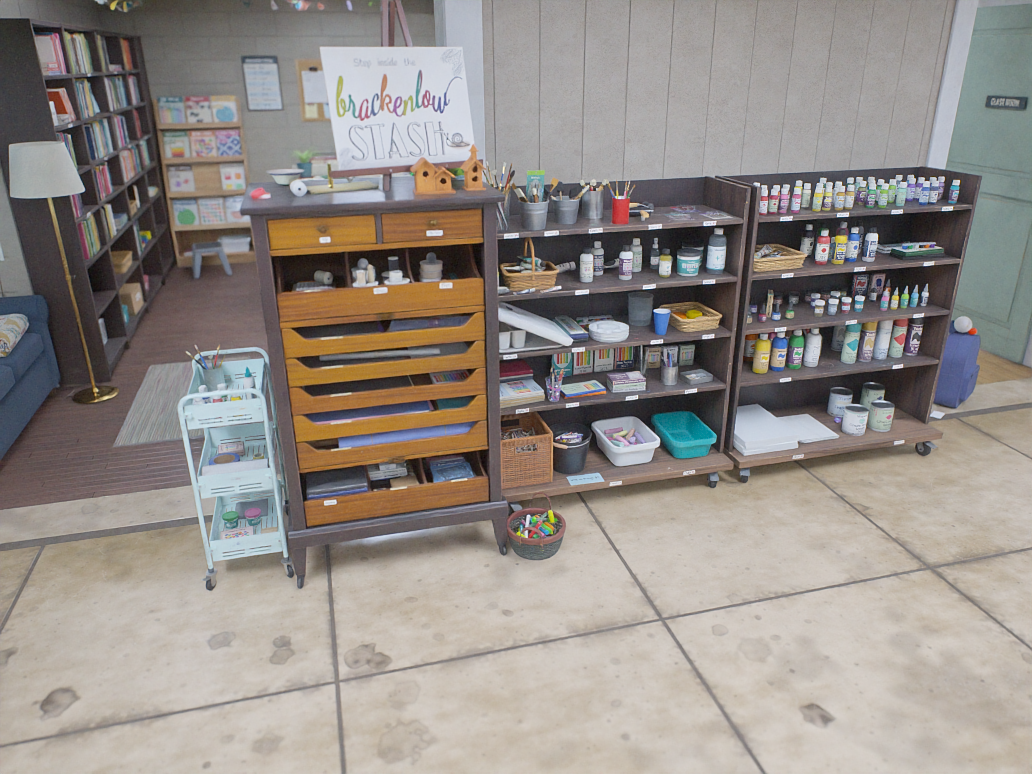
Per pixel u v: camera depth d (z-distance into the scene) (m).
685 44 3.255
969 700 2.388
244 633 2.690
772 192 3.250
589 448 3.658
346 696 2.420
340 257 2.976
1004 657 2.557
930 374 3.804
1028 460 3.797
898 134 3.673
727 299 3.384
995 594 2.856
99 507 3.457
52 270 4.496
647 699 2.400
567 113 3.234
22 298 4.356
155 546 3.176
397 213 2.518
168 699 2.414
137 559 3.094
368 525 2.886
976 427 4.138
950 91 3.637
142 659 2.576
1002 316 5.028
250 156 7.599
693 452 3.546
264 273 2.468
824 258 3.450
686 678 2.480
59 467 3.800
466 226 2.592
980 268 5.154
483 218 2.591
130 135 6.387
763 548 3.133
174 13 6.999
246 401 2.706
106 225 5.203
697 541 3.182
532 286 3.113
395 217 2.521
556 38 3.112
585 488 3.360
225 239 7.733
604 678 2.483
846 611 2.774
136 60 6.749
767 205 3.473
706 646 2.614
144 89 6.911
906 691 2.423
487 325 2.730
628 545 3.159
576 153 3.307
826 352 3.844
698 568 3.014
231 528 3.082
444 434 2.892
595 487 3.372
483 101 3.111
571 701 2.395
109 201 5.756
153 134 7.102
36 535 3.256
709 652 2.588
